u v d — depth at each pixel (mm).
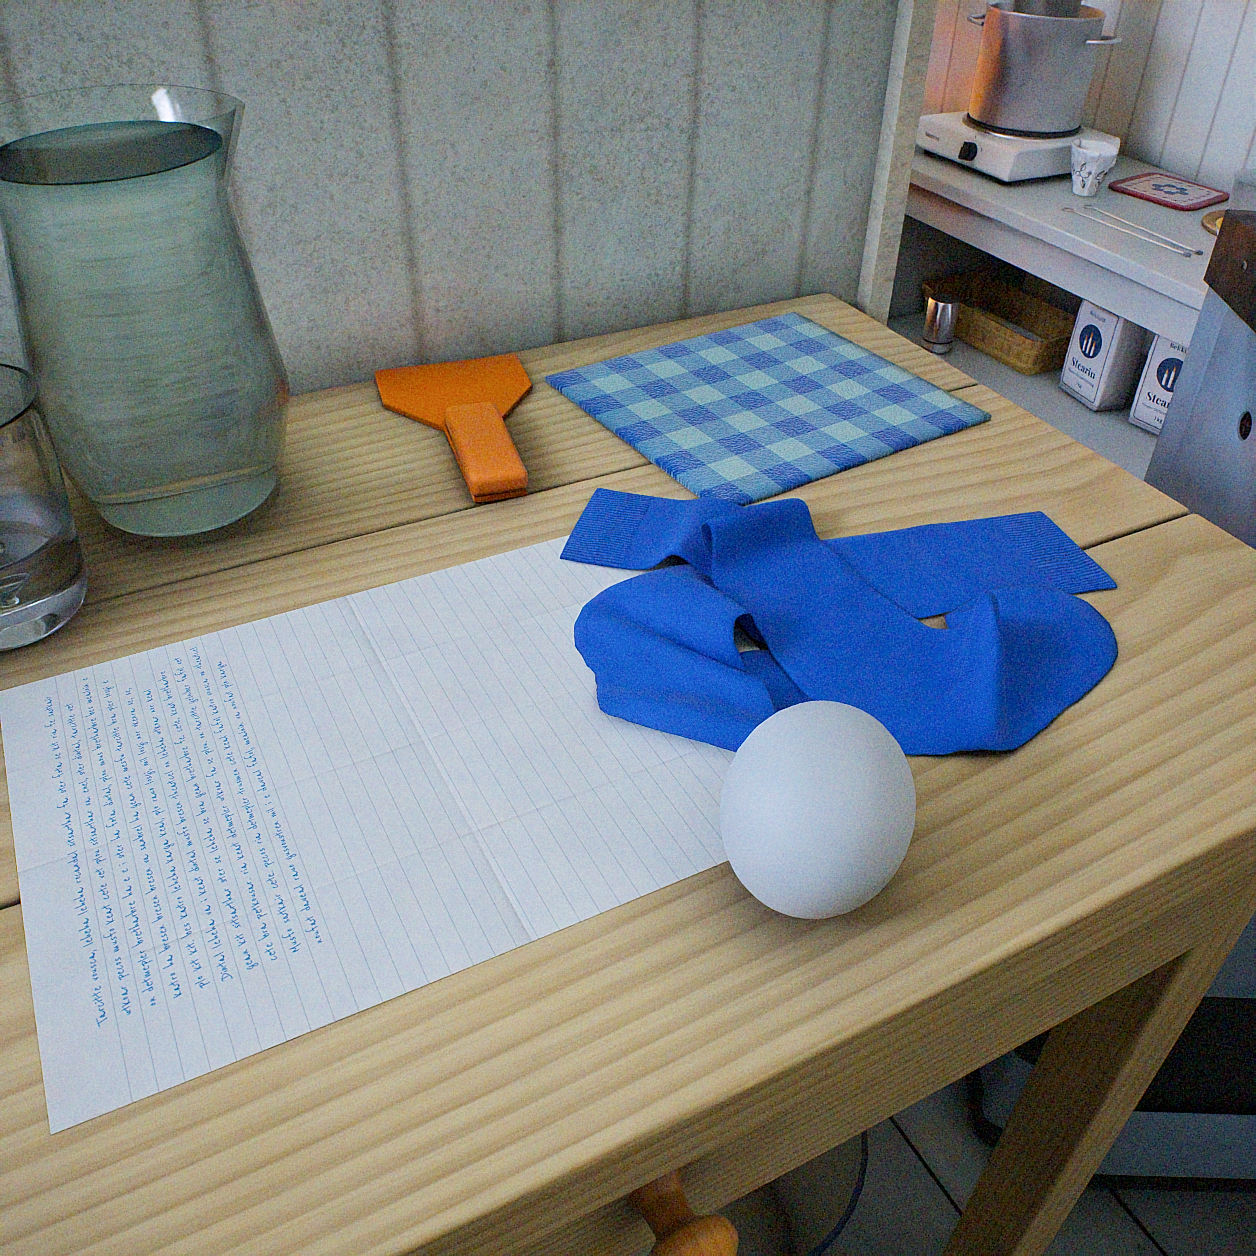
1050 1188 721
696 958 353
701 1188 400
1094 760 426
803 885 331
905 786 346
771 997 342
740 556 511
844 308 780
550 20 609
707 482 581
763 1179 424
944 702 445
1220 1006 877
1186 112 2103
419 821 397
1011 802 409
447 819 398
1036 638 482
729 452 606
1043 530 551
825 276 801
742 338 727
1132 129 2221
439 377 673
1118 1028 618
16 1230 281
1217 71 2021
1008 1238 784
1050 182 2076
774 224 755
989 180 2074
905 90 724
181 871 377
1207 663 474
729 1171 403
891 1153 1107
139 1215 286
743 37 667
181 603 497
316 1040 328
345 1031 330
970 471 601
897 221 783
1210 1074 939
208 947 353
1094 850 391
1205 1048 915
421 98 602
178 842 387
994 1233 800
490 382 668
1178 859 388
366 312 657
